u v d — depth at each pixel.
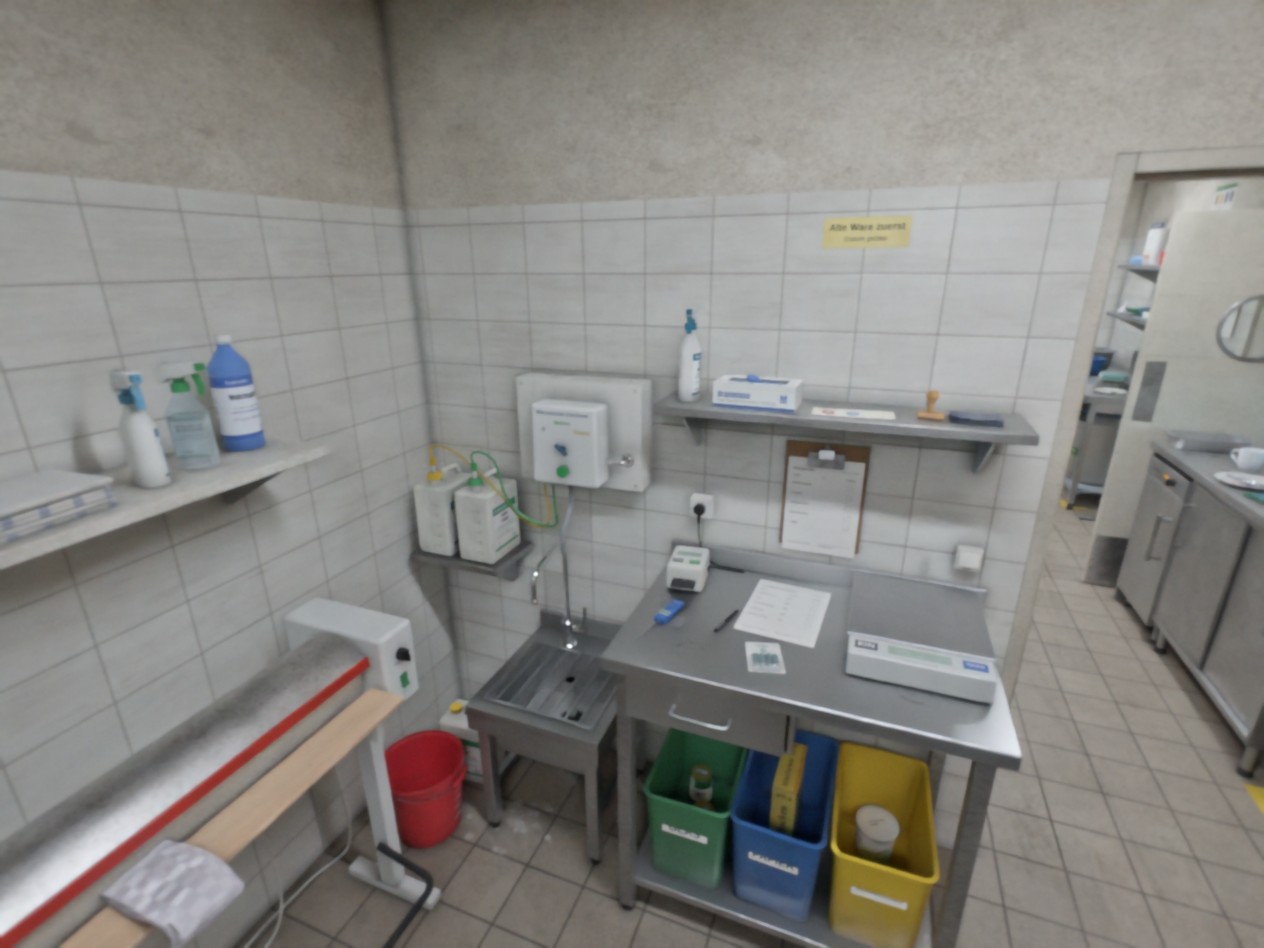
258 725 1.290
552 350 2.002
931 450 1.671
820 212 1.595
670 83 1.633
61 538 1.011
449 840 2.069
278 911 1.840
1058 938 1.756
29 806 1.263
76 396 1.259
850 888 1.577
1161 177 1.366
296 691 1.381
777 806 1.761
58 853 0.995
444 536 2.127
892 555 1.797
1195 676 2.607
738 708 1.461
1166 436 3.299
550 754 1.945
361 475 2.000
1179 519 2.815
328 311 1.809
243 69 1.500
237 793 1.272
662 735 2.325
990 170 1.439
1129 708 2.650
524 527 2.266
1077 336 1.475
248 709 1.304
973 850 1.357
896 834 1.759
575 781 2.214
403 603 2.260
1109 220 1.387
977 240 1.489
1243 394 3.120
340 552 1.954
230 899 1.061
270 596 1.735
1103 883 1.910
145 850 1.104
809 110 1.536
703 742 2.098
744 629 1.647
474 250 1.996
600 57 1.678
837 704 1.369
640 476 1.911
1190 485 2.817
